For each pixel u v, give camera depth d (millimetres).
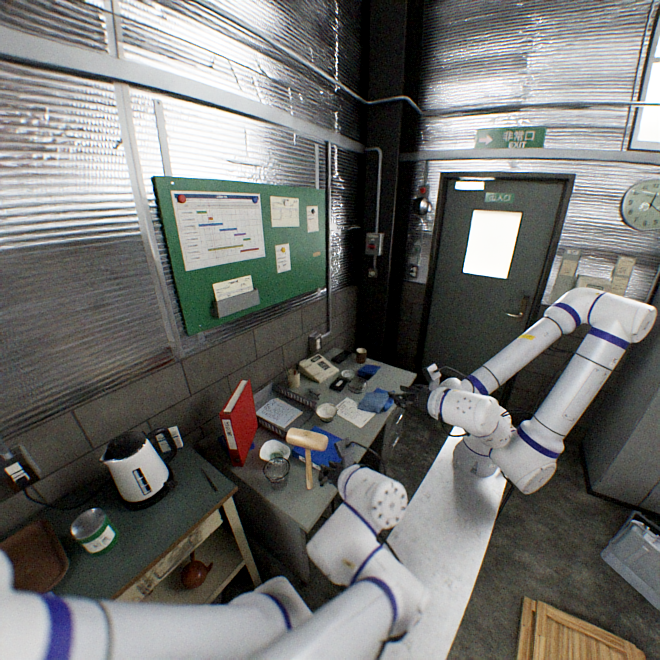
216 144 1034
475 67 1632
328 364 1907
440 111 1811
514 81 1550
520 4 1354
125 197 823
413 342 2678
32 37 506
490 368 839
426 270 2355
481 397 659
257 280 1382
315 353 2057
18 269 639
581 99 1398
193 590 973
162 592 952
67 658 169
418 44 1736
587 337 796
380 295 2278
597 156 1448
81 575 617
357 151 1837
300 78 1287
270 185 1298
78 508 791
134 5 662
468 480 1074
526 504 1672
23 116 558
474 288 2285
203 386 1271
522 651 960
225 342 1325
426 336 2697
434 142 1957
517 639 1020
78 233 741
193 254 1060
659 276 1482
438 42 1681
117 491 865
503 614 1133
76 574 617
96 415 895
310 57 1299
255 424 1348
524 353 825
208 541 1159
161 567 731
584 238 1659
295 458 1220
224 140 1057
